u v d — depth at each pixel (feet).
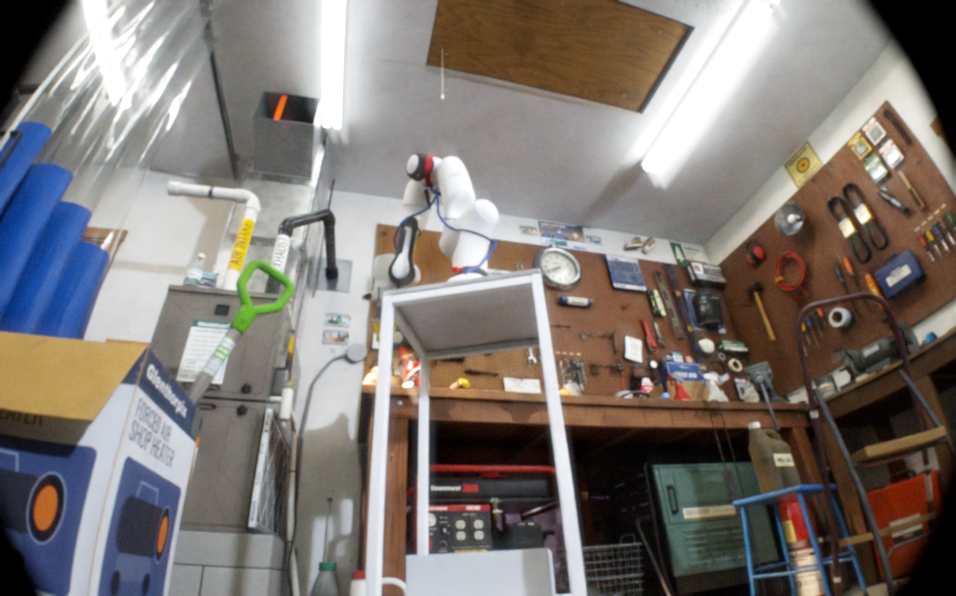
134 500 2.313
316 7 6.815
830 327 8.498
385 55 7.635
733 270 11.319
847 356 6.998
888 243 7.224
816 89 8.199
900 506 5.293
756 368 7.198
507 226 11.081
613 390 9.260
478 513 5.486
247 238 6.499
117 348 2.354
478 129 9.085
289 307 6.420
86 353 2.260
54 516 1.881
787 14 6.909
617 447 8.529
